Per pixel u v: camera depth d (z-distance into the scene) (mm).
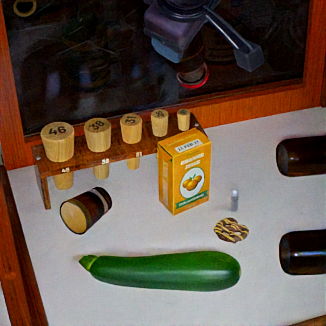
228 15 1112
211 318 869
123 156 999
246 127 1129
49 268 956
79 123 1104
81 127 1094
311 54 1076
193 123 1033
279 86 1122
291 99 1130
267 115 1143
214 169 1064
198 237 968
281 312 862
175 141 949
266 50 1228
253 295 887
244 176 1046
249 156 1077
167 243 966
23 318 694
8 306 678
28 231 1010
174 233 978
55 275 946
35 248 985
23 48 1345
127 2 1330
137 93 1163
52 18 1320
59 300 916
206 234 970
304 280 894
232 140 1109
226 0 1069
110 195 1045
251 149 1089
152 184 1053
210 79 1174
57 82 1210
